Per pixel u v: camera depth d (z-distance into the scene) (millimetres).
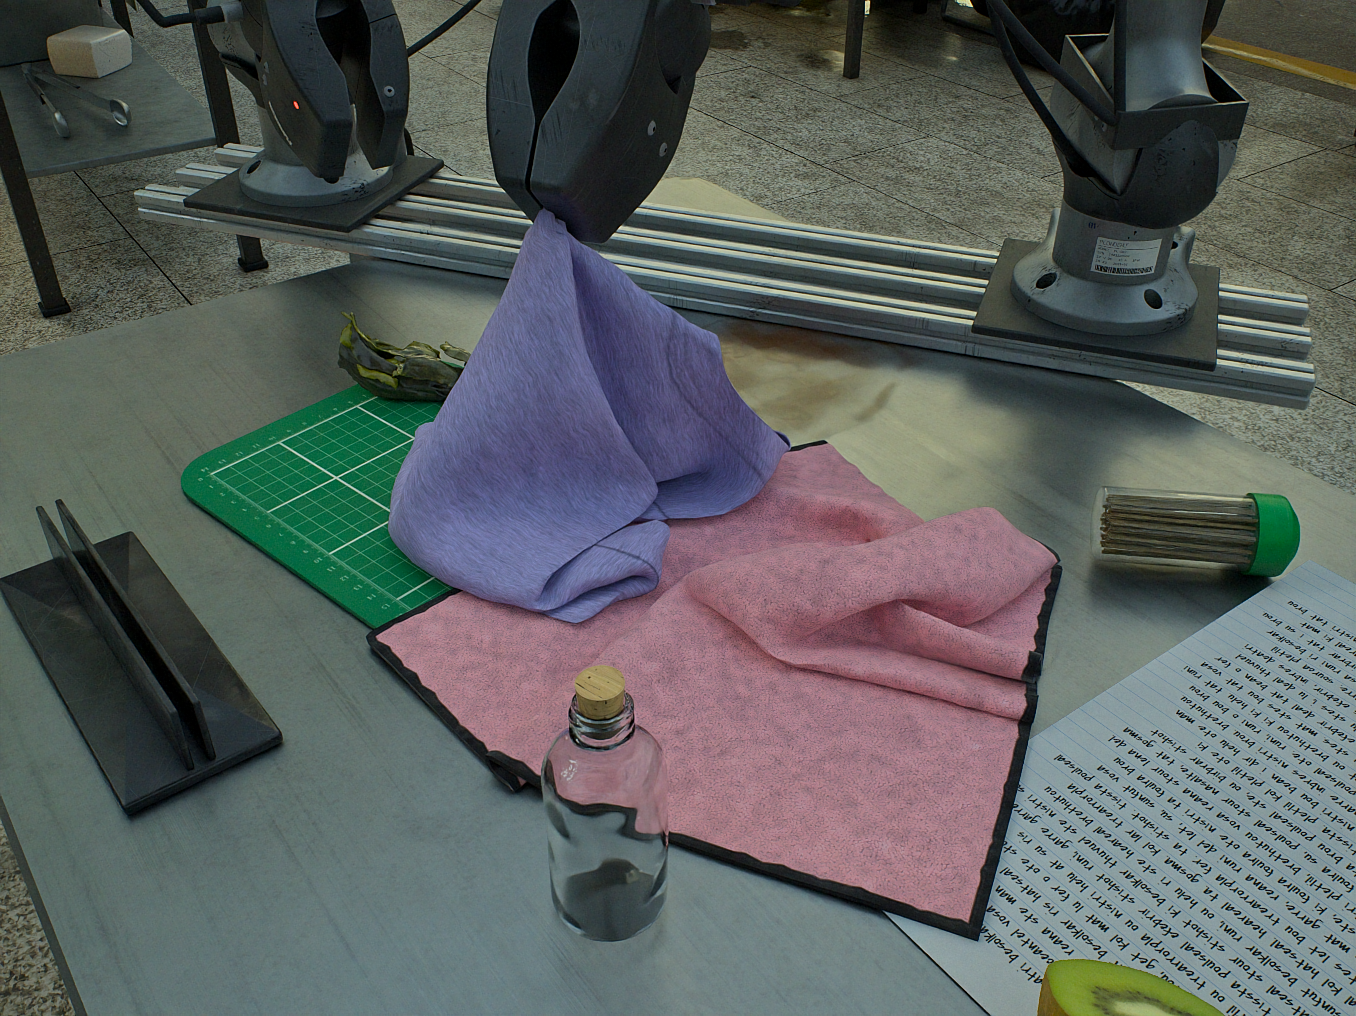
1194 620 556
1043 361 738
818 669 519
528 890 438
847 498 591
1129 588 574
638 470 590
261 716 498
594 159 516
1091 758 487
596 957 416
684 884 440
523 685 516
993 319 734
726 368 741
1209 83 688
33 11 2249
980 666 512
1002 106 2774
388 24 703
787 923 427
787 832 456
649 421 589
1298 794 473
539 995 404
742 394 716
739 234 863
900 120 2696
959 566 531
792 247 859
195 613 558
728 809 464
